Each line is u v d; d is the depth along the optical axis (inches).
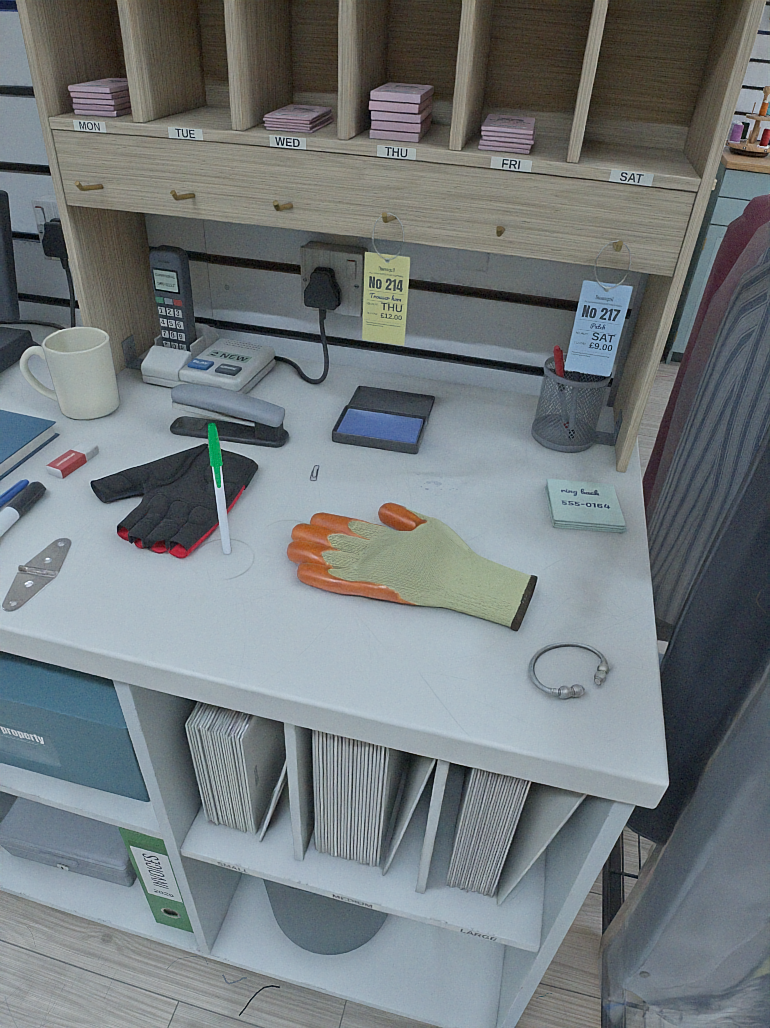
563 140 30.23
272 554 27.25
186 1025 43.54
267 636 23.87
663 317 28.39
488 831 29.95
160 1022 43.58
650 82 28.87
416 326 38.53
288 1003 44.89
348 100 26.53
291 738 27.86
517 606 24.29
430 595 24.73
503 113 30.92
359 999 41.37
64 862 44.52
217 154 28.83
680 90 28.78
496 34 29.18
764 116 108.79
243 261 39.28
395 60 30.67
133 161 29.84
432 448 34.02
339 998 45.28
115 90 29.62
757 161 106.90
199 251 38.92
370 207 28.68
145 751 29.04
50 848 44.64
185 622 24.19
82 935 47.43
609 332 28.59
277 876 33.74
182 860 35.24
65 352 32.16
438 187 27.58
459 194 27.55
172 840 33.79
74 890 45.50
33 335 42.32
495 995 41.86
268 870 33.94
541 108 30.45
